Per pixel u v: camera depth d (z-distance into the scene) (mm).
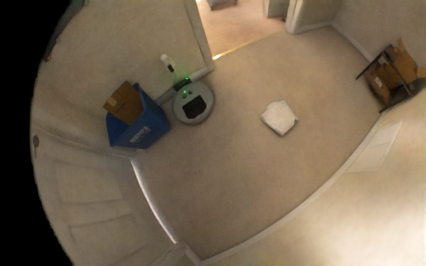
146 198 824
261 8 1411
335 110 1050
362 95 1109
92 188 356
